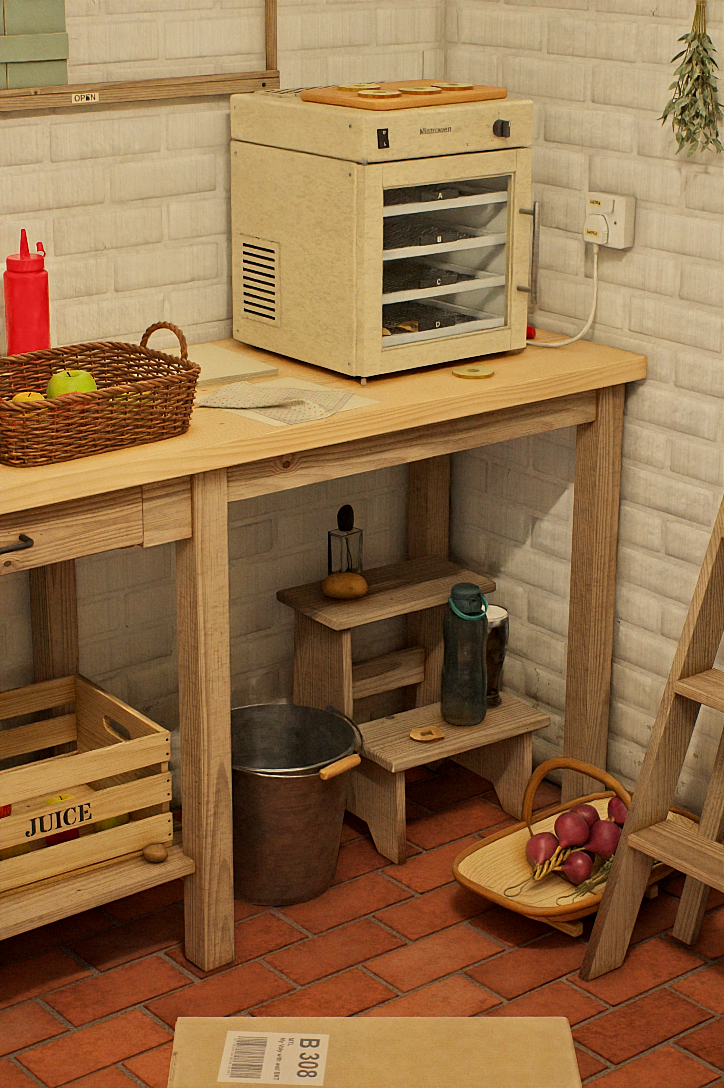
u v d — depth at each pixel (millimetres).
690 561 3520
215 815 3181
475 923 3414
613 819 3538
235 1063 2545
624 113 3438
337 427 3097
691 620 3183
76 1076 2980
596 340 3593
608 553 3604
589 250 3562
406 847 3674
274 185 3352
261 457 3019
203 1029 2618
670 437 3503
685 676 3195
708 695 3127
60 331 3391
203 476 2997
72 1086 2954
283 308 3400
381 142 3162
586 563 3601
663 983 3240
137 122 3382
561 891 3470
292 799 3373
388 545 3983
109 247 3410
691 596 3535
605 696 3699
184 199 3483
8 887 3089
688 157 3233
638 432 3557
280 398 3198
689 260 3389
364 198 3180
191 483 2998
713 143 3251
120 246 3423
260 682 3866
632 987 3224
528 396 3338
